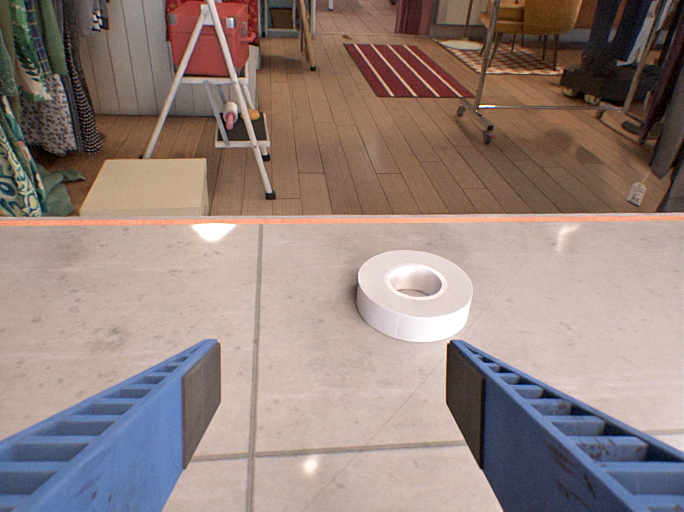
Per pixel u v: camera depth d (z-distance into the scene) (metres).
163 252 0.379
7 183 1.494
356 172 2.316
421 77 3.774
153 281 0.349
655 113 1.149
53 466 0.076
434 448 0.250
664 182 2.391
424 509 0.224
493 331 0.324
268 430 0.253
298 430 0.254
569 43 5.214
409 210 2.035
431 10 4.880
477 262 0.389
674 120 1.030
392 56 4.309
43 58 1.599
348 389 0.278
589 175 2.417
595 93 3.334
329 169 2.327
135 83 2.710
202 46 1.756
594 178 2.390
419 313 0.304
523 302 0.351
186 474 0.232
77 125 1.992
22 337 0.299
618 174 2.445
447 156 2.529
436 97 3.364
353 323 0.323
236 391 0.273
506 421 0.110
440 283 0.334
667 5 3.340
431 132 2.808
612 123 3.094
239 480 0.230
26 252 0.370
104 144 2.434
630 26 2.537
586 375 0.296
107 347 0.295
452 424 0.262
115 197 1.568
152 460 0.105
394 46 4.655
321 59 4.112
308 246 0.396
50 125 1.937
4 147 1.436
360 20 5.778
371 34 5.094
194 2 1.940
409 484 0.233
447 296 0.320
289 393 0.273
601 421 0.095
